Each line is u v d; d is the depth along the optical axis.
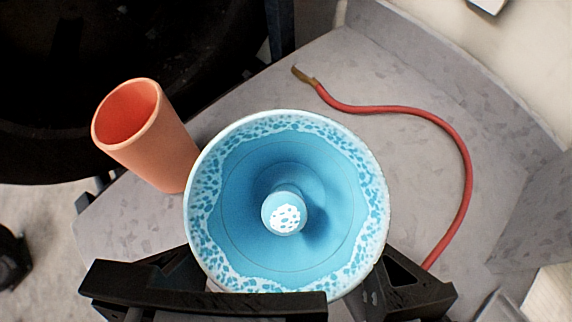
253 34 0.407
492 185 0.291
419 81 0.370
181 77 0.388
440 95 0.357
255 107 0.356
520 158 0.295
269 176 0.174
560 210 0.167
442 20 0.300
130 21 0.356
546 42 0.188
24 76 0.240
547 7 0.162
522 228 0.219
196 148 0.292
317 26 0.537
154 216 0.295
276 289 0.114
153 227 0.289
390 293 0.088
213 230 0.118
